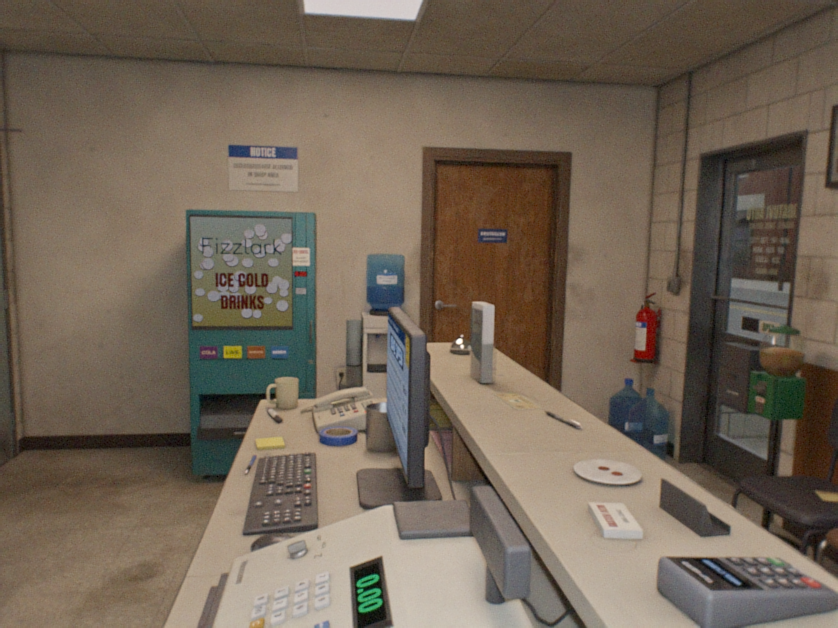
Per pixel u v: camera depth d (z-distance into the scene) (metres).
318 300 4.525
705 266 4.220
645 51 3.833
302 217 3.728
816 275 3.152
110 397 4.413
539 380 1.813
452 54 3.970
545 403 1.556
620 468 1.096
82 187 4.230
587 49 3.815
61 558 2.939
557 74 4.396
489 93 4.513
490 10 3.200
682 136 4.354
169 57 4.155
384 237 4.534
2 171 4.073
